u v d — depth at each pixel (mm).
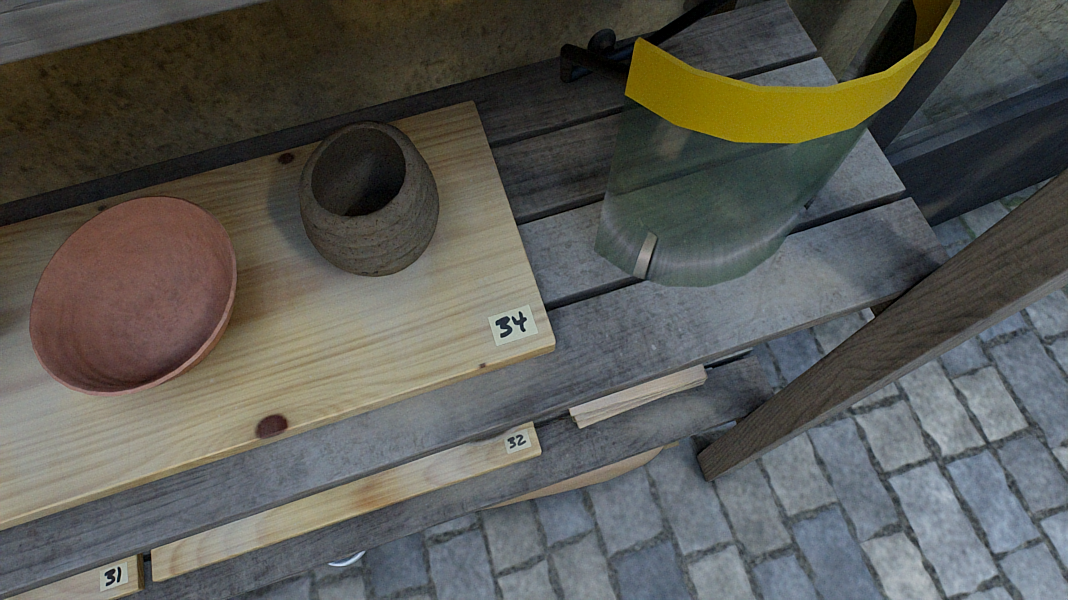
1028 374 1255
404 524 865
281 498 474
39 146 614
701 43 648
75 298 474
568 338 522
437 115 591
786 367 1265
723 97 338
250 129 680
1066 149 1264
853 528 1148
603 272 546
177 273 511
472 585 1110
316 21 593
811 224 577
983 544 1135
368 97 695
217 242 480
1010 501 1161
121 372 463
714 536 1141
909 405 1235
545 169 588
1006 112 985
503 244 537
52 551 460
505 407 500
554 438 910
